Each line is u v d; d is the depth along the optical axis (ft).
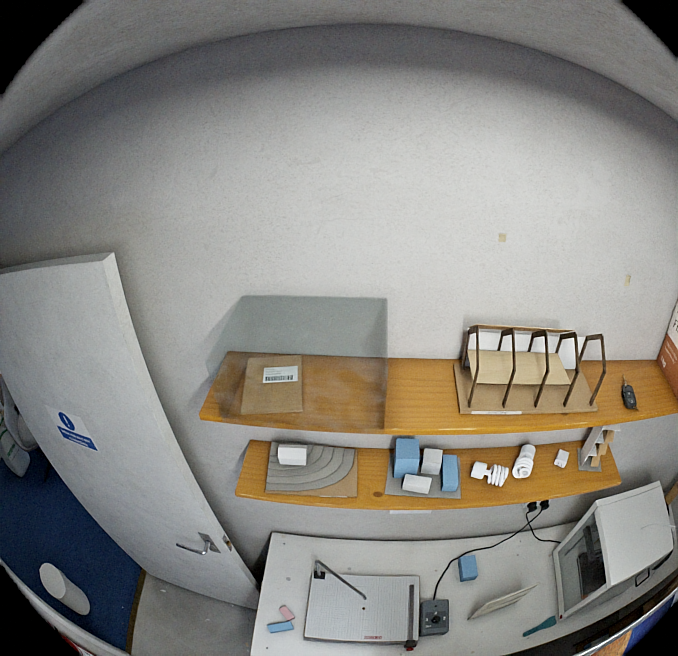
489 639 3.133
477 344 2.395
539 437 3.467
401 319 2.848
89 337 2.234
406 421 2.480
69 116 1.963
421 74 1.912
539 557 4.079
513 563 4.090
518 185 2.238
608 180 2.095
